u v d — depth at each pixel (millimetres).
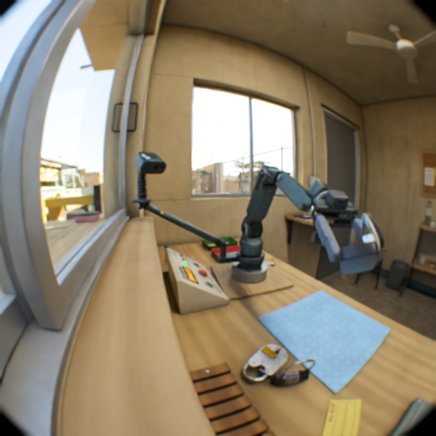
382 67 792
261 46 1117
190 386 78
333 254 187
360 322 354
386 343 238
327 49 924
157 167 513
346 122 1681
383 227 1747
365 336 294
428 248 1055
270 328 415
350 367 221
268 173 517
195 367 298
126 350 101
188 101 1025
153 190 1052
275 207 1397
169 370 90
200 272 629
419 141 1052
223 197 1305
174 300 559
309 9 522
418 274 1151
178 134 1046
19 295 78
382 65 764
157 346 111
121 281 205
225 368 265
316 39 842
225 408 173
